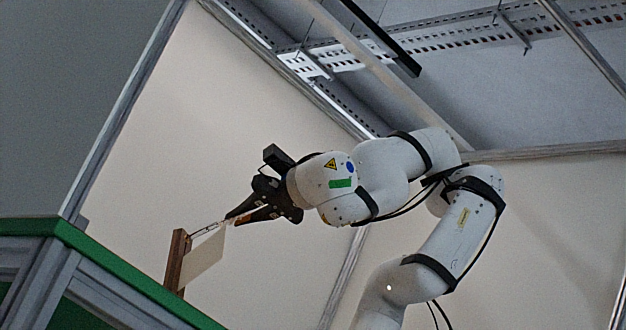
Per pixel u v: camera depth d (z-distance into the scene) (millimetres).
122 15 1595
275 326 2647
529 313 2334
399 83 2603
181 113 2531
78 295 1386
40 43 1756
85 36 1643
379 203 1867
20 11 1917
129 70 1469
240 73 2655
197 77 2571
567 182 2484
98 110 1461
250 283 2611
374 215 1861
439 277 1782
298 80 2752
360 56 2557
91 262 1402
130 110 1452
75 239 1379
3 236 1472
